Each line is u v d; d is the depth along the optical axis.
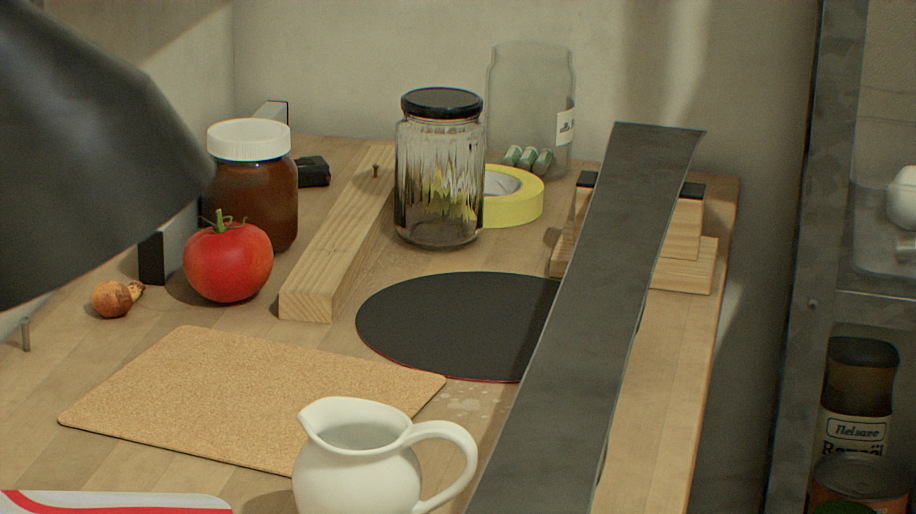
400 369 1.335
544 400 1.100
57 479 1.187
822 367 1.432
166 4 1.635
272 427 1.249
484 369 1.339
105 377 1.327
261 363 1.342
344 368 1.336
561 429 1.066
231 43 1.845
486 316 1.427
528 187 1.642
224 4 1.802
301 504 1.077
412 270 1.518
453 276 1.501
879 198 1.601
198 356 1.352
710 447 1.952
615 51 1.757
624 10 1.732
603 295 1.251
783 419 1.464
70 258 0.631
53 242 0.628
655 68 1.755
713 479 1.970
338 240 1.514
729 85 1.743
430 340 1.384
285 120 1.793
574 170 1.763
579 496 0.994
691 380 1.334
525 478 1.011
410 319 1.420
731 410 1.923
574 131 1.811
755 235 1.816
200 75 1.764
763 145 1.766
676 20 1.724
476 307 1.443
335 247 1.499
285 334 1.397
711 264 1.497
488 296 1.464
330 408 1.093
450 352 1.365
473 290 1.474
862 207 1.576
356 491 1.053
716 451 1.952
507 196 1.618
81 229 0.629
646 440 1.246
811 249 1.384
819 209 1.366
